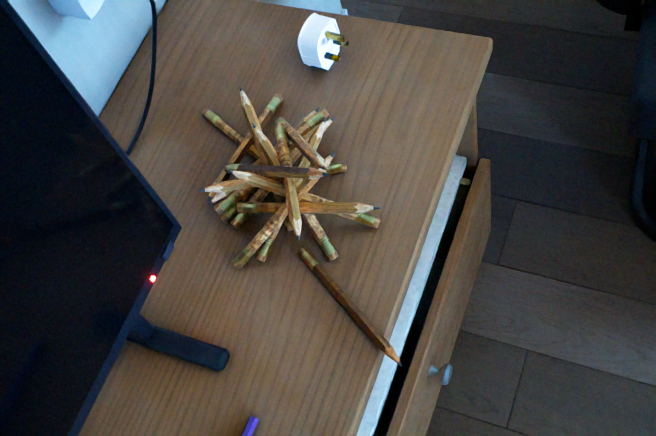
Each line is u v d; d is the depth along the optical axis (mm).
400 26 880
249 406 699
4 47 477
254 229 787
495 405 1172
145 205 665
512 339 1216
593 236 1273
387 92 839
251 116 777
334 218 776
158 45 937
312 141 760
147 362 739
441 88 828
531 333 1215
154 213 682
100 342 651
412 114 819
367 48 873
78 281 603
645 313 1196
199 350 721
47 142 533
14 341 550
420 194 771
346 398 686
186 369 728
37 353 577
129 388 729
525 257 1277
